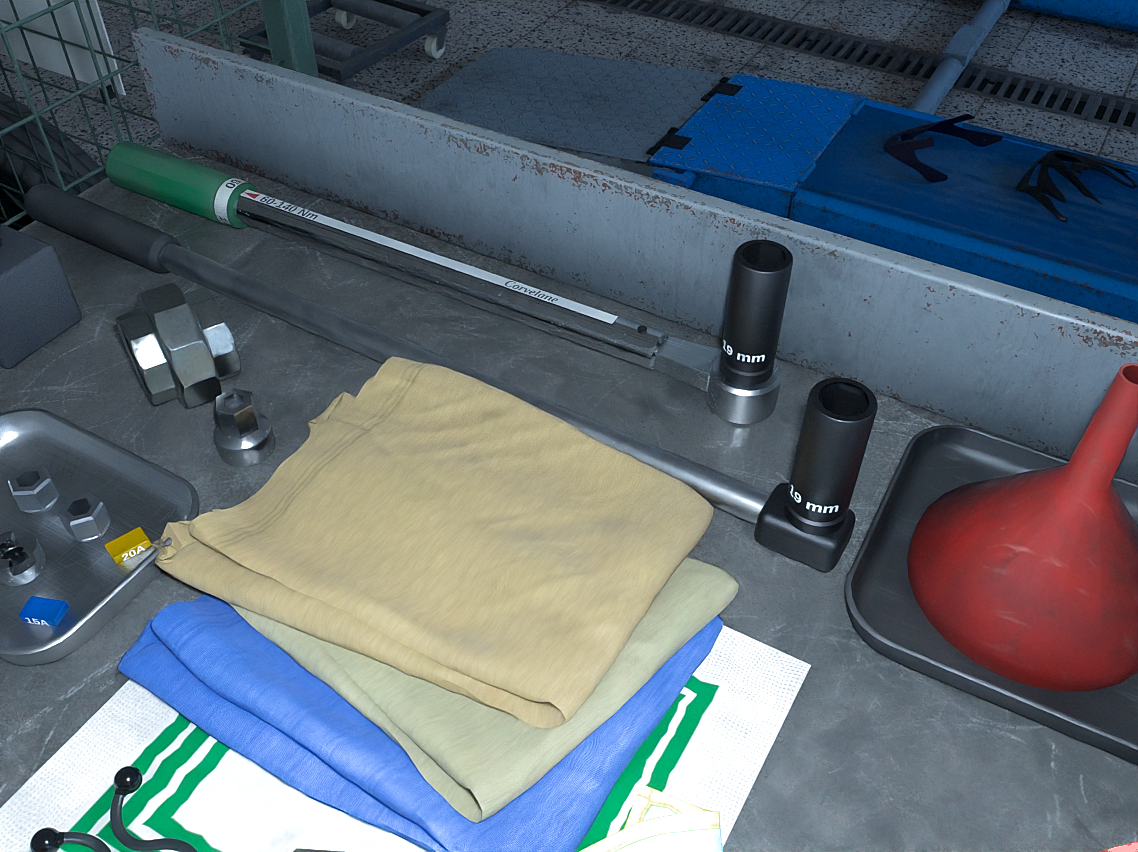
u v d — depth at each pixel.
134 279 0.707
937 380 0.597
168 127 0.816
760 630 0.507
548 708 0.439
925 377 0.600
